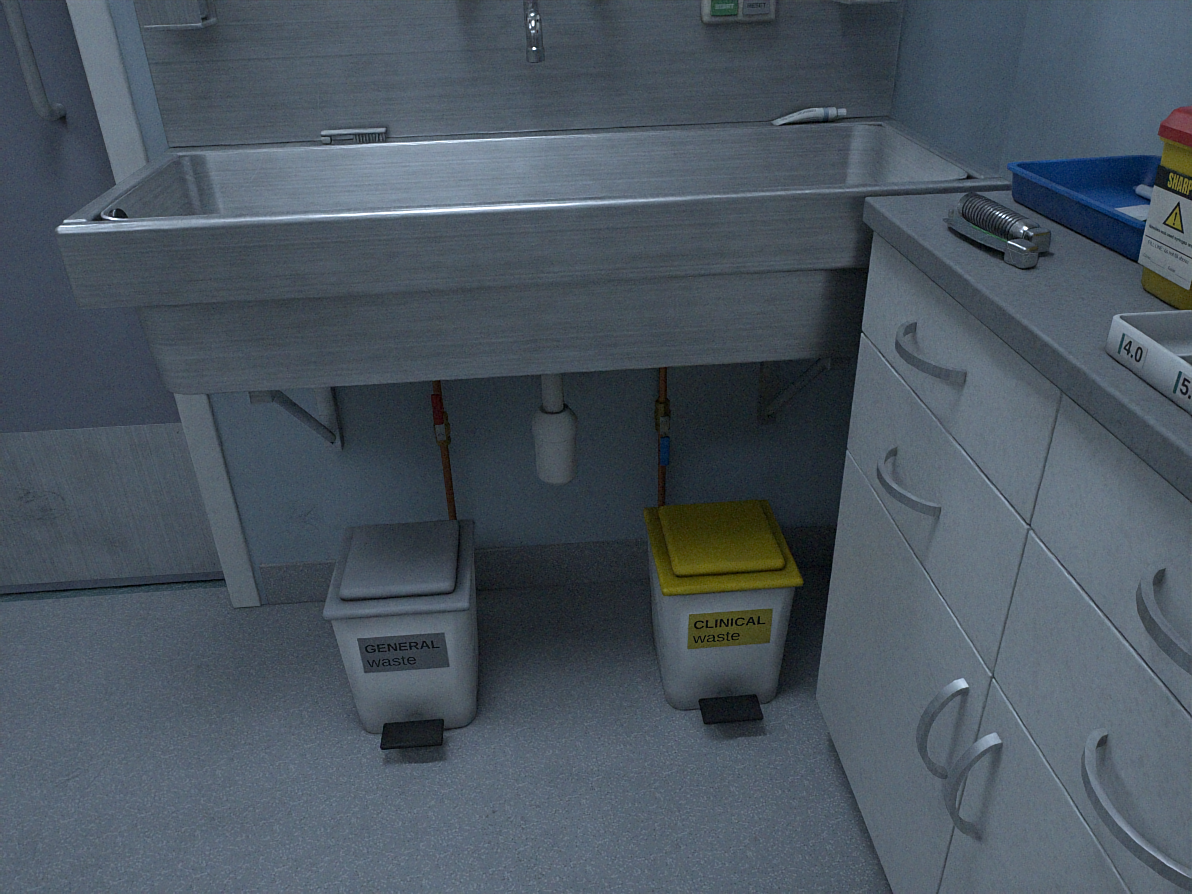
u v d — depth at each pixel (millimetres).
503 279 1139
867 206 1088
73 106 1487
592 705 1628
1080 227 942
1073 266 868
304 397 1677
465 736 1573
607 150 1450
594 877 1336
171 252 1091
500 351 1229
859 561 1240
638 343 1239
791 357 1269
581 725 1588
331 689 1678
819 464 1835
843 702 1346
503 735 1573
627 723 1589
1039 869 816
